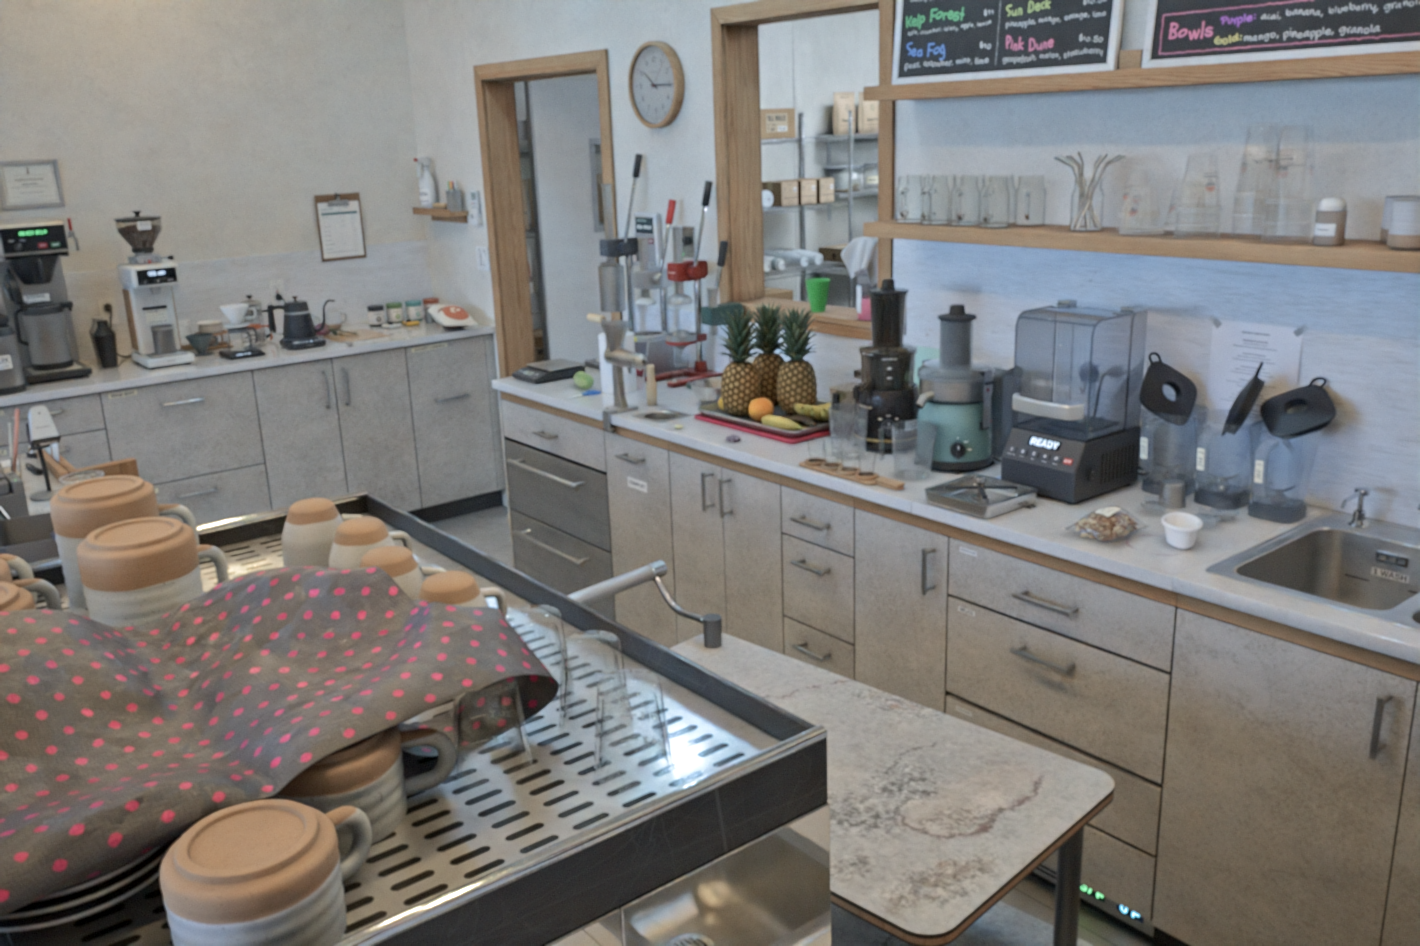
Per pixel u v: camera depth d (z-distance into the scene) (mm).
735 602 3581
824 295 3958
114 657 753
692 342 4282
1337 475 2698
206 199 5430
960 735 2016
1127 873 2629
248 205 5550
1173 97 2836
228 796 615
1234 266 2789
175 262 5401
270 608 797
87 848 576
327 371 5281
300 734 655
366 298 5979
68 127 5034
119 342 5311
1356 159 2544
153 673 772
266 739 666
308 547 1096
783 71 7362
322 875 572
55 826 580
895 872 1658
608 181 4713
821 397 3998
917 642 3003
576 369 4472
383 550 981
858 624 3165
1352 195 2565
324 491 5382
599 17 4571
